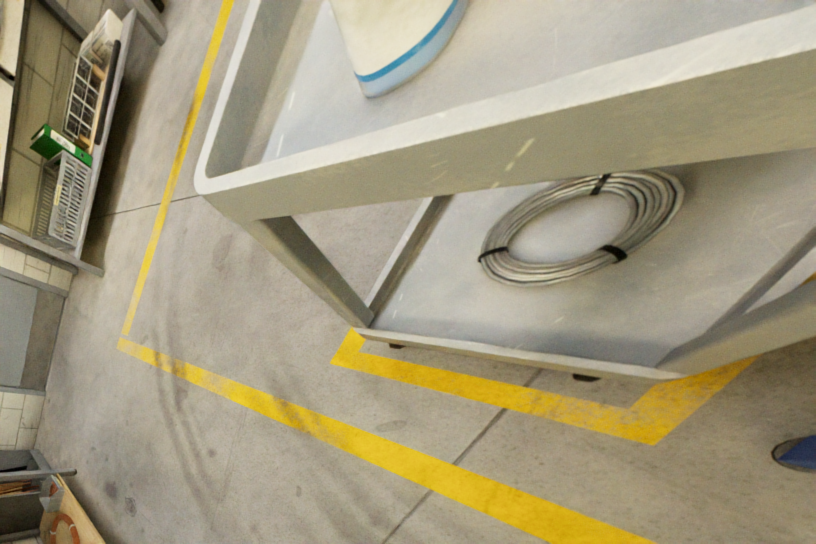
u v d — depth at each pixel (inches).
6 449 108.13
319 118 10.21
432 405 27.69
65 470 83.11
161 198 58.66
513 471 23.91
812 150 14.08
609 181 17.60
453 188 7.67
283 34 10.87
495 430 24.69
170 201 56.65
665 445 19.14
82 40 64.06
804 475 16.16
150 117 61.98
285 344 38.65
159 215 59.01
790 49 3.87
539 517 22.88
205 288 49.38
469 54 7.46
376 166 7.74
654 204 16.56
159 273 58.64
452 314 23.32
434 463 27.49
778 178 14.62
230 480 44.75
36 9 60.19
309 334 36.36
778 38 3.92
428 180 7.66
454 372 26.61
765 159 14.85
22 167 71.27
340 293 20.68
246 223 13.90
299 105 10.75
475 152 6.53
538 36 6.64
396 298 26.03
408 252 25.16
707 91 4.46
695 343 13.46
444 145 6.59
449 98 7.73
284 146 11.16
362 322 25.08
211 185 11.35
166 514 55.55
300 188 9.52
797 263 13.44
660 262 16.88
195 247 51.32
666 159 5.52
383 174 7.92
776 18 3.93
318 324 35.58
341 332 33.66
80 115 69.11
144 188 63.06
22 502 83.70
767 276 14.74
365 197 9.01
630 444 20.07
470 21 7.46
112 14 55.35
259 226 13.85
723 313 15.54
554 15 6.48
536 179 6.72
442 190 7.84
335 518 33.72
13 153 69.15
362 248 32.27
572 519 21.74
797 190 14.30
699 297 16.03
